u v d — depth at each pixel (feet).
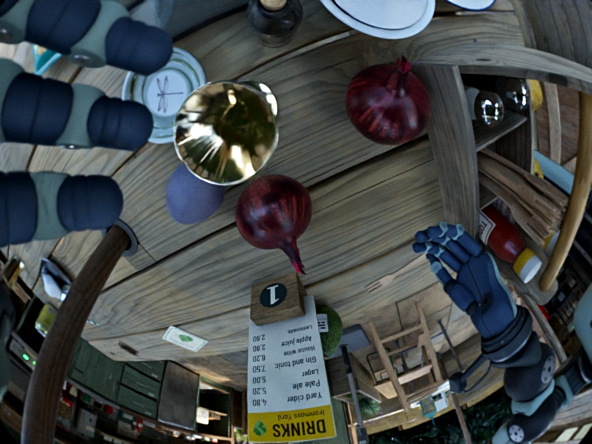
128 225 0.867
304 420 0.573
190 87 0.597
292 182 0.690
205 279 1.073
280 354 0.832
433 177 0.875
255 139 0.463
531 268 0.468
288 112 0.705
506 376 0.405
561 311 5.162
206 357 6.685
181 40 0.527
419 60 0.592
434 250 0.747
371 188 0.880
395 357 8.255
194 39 0.534
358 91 0.535
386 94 0.492
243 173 0.442
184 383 6.644
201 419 6.272
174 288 1.101
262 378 0.758
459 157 0.618
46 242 0.863
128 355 1.707
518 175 0.483
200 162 0.431
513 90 0.403
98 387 3.362
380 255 1.110
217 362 6.936
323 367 0.733
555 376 0.508
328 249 1.027
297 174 0.825
